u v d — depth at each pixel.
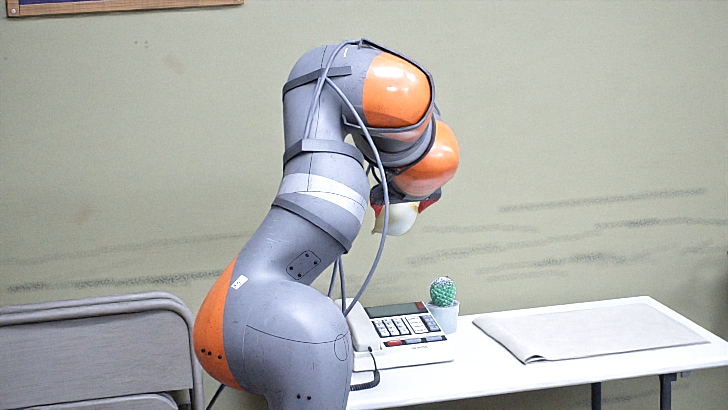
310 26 3.223
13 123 3.104
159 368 3.179
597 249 3.493
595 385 3.441
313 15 3.220
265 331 2.234
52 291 3.190
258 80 3.216
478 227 3.407
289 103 2.432
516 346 3.114
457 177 3.372
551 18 3.357
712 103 3.497
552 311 3.402
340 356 2.258
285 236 2.322
